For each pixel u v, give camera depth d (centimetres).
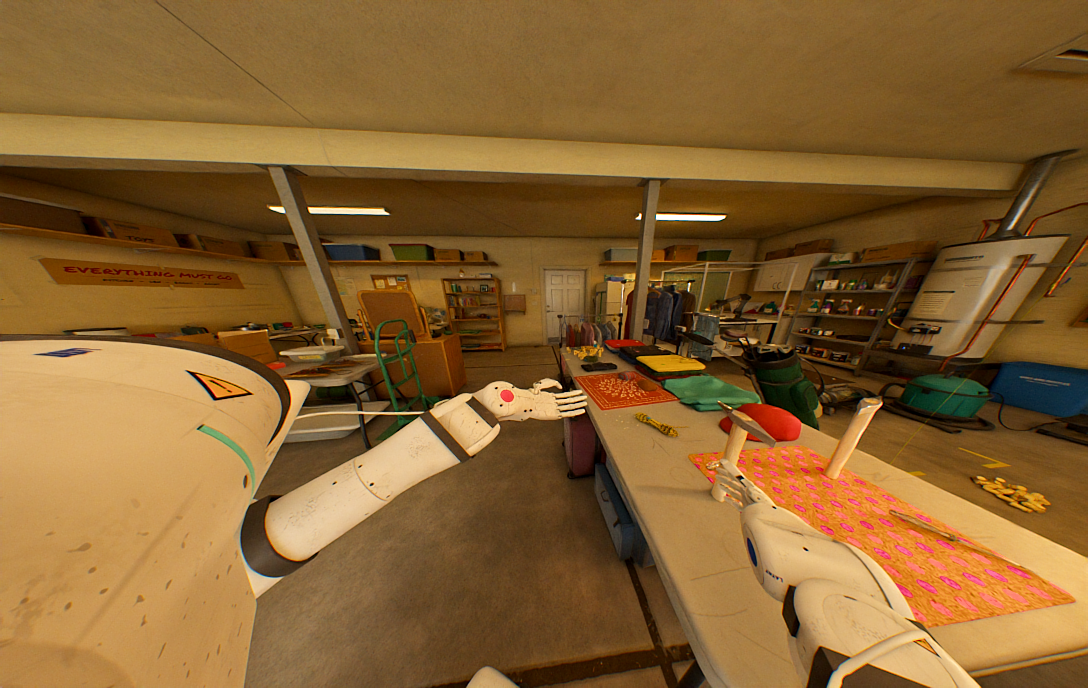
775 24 85.1
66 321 196.4
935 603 32.7
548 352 400.6
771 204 257.7
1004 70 104.3
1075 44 92.8
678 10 80.5
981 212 214.6
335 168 143.1
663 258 385.5
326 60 95.6
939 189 185.1
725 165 161.2
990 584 34.7
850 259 283.9
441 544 91.1
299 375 130.8
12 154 125.3
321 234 350.7
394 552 88.4
